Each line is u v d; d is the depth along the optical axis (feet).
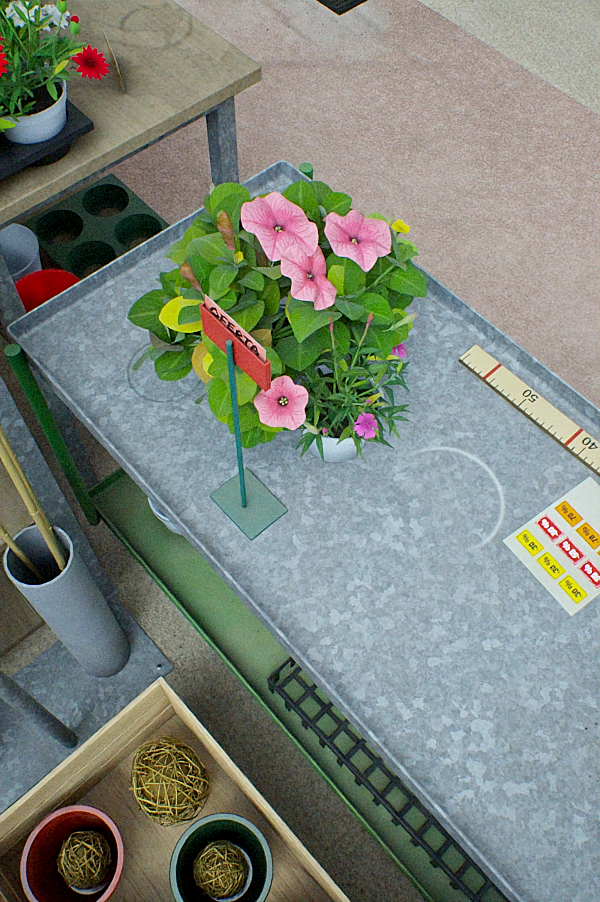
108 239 5.370
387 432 3.466
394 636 3.030
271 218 2.790
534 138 7.586
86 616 4.159
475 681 2.953
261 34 8.286
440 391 3.574
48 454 5.845
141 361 3.233
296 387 2.826
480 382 3.601
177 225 3.914
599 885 2.636
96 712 4.948
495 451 3.429
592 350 6.386
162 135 3.932
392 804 4.263
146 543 4.963
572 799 2.763
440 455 3.415
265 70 8.006
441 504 3.302
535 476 3.373
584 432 3.448
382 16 8.470
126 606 5.299
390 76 7.994
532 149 7.512
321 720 4.466
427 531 3.242
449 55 8.171
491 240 6.943
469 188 7.247
